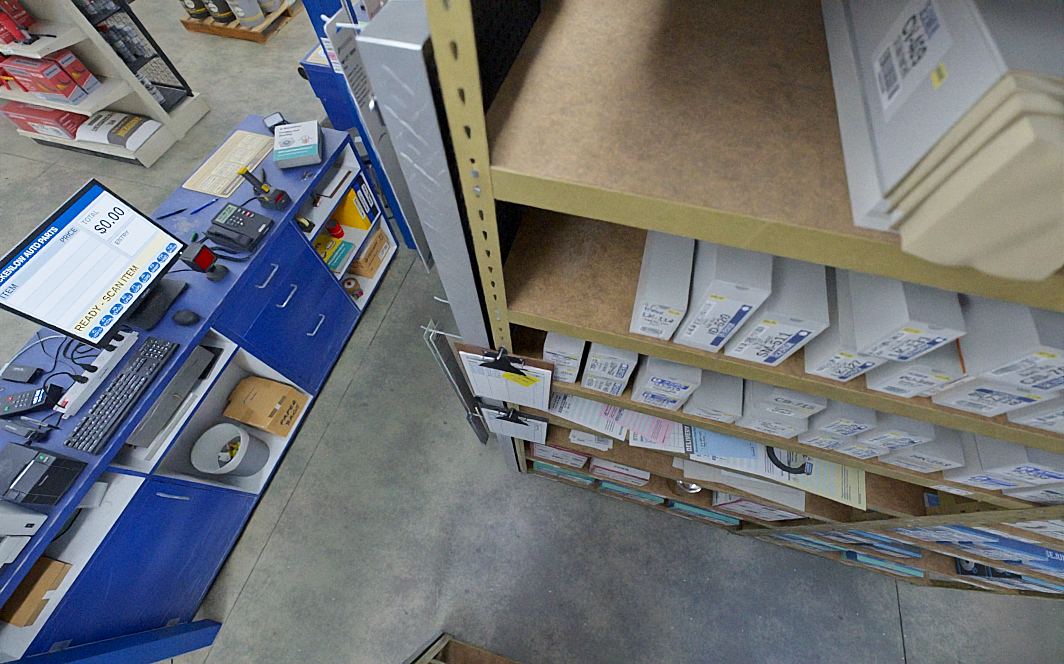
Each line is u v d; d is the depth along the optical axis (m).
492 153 0.454
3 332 2.741
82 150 3.542
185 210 1.894
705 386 0.897
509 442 1.663
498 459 2.345
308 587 2.049
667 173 0.438
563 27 0.580
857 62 0.475
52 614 1.330
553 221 0.806
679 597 2.028
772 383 0.686
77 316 1.396
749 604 2.014
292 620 1.985
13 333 2.737
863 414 0.767
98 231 1.425
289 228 1.917
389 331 2.742
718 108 0.492
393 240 2.871
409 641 1.945
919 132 0.347
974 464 0.805
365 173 2.375
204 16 4.433
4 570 1.209
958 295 0.592
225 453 2.086
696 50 0.552
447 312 2.812
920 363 0.558
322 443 2.389
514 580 2.063
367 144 2.277
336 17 0.536
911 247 0.331
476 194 0.483
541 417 1.229
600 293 0.725
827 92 0.507
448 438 2.402
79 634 1.428
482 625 1.975
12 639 1.295
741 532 2.073
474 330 0.811
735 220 0.418
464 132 0.411
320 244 2.433
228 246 1.784
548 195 0.457
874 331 0.543
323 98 2.654
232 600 2.023
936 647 1.933
